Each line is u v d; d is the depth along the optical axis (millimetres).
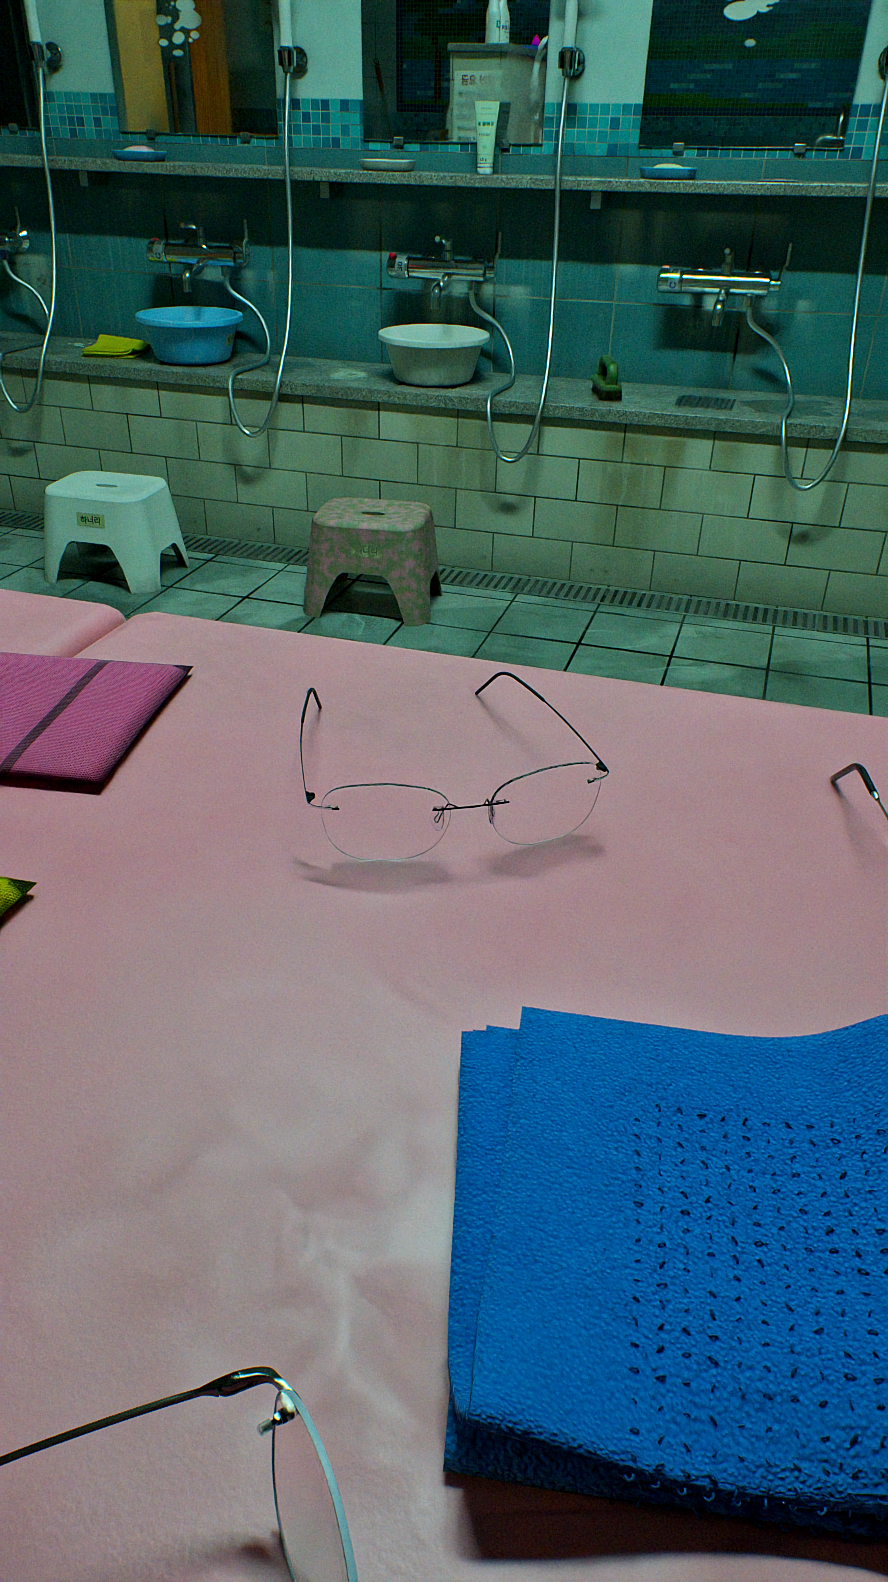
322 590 2475
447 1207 313
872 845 477
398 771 524
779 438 2436
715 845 474
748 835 482
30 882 435
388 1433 260
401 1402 266
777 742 556
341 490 2808
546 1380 251
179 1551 239
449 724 566
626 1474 239
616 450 2553
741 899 441
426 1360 275
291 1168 324
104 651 637
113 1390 268
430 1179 321
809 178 2445
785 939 420
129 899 434
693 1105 328
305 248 2840
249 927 420
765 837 480
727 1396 256
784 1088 333
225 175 2710
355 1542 241
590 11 2423
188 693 592
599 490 2609
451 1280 280
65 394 2916
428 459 2699
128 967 399
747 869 459
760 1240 289
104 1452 256
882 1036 334
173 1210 311
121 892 438
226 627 670
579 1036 350
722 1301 275
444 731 560
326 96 2659
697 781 521
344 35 2587
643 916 430
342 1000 386
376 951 409
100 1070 356
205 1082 352
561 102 2446
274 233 2845
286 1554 237
